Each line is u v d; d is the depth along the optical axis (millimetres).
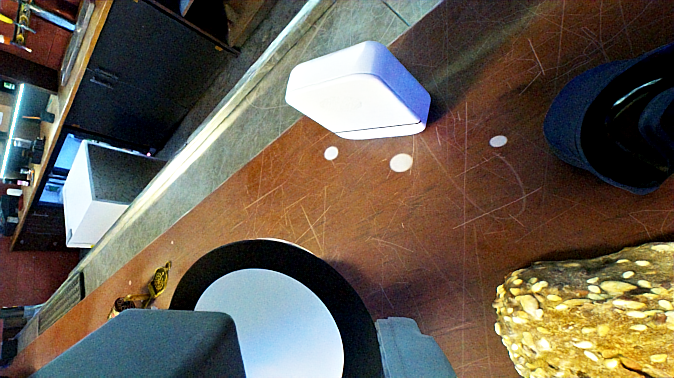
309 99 190
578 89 138
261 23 1800
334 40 297
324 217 258
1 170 2875
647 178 126
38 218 3196
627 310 119
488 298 172
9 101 2310
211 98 2121
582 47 155
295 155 290
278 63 353
